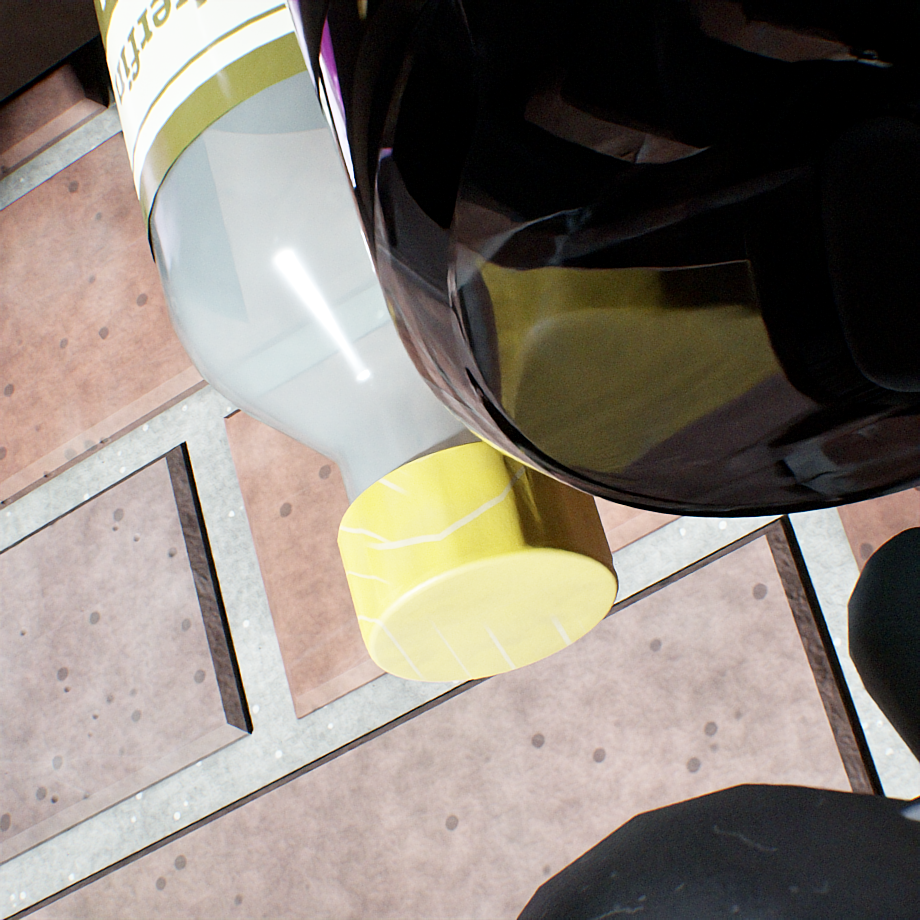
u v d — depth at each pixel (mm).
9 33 546
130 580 535
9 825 533
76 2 544
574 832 463
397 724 491
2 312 576
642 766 460
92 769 526
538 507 383
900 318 207
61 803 528
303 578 513
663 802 456
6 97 564
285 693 511
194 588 526
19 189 592
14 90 563
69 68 589
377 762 490
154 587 531
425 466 385
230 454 536
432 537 380
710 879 97
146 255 558
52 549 549
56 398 560
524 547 378
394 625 386
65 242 572
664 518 476
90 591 540
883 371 212
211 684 516
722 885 97
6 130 594
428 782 483
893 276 203
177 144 409
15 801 534
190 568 528
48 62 557
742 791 105
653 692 463
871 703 446
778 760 447
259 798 502
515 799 472
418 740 486
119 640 532
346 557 394
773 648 454
